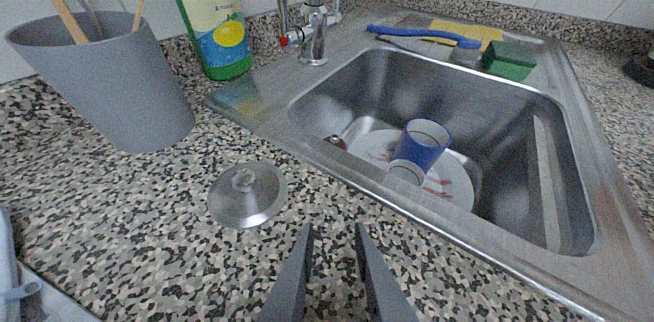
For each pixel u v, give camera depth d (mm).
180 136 217
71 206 165
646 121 301
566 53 464
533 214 235
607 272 154
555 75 384
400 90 463
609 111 314
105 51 143
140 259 143
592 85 370
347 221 171
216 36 260
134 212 165
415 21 582
